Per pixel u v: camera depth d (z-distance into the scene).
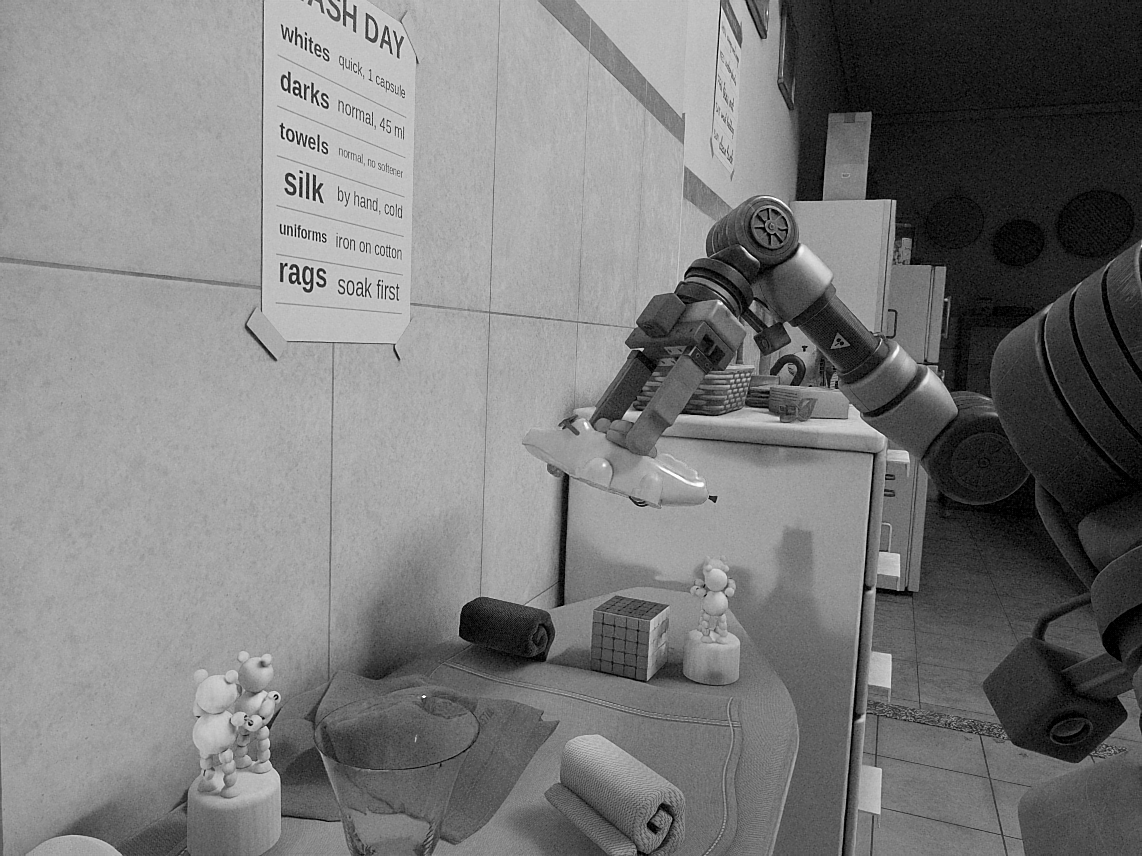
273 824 0.526
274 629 0.686
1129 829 0.139
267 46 0.626
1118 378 0.198
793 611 1.153
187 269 0.574
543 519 1.211
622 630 0.820
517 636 0.818
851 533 1.117
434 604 0.931
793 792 1.173
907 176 6.726
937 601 4.025
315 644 0.737
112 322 0.522
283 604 0.694
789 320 0.818
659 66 1.609
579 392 1.311
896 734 2.591
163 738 0.586
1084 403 0.205
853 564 1.119
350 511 0.771
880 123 6.757
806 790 1.166
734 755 0.671
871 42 5.175
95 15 0.496
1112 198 6.218
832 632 1.136
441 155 0.873
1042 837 0.164
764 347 0.823
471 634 0.845
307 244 0.685
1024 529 5.843
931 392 0.812
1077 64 5.406
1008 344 0.234
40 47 0.467
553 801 0.553
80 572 0.515
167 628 0.582
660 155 1.633
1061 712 0.230
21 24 0.456
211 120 0.584
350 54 0.718
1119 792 0.142
